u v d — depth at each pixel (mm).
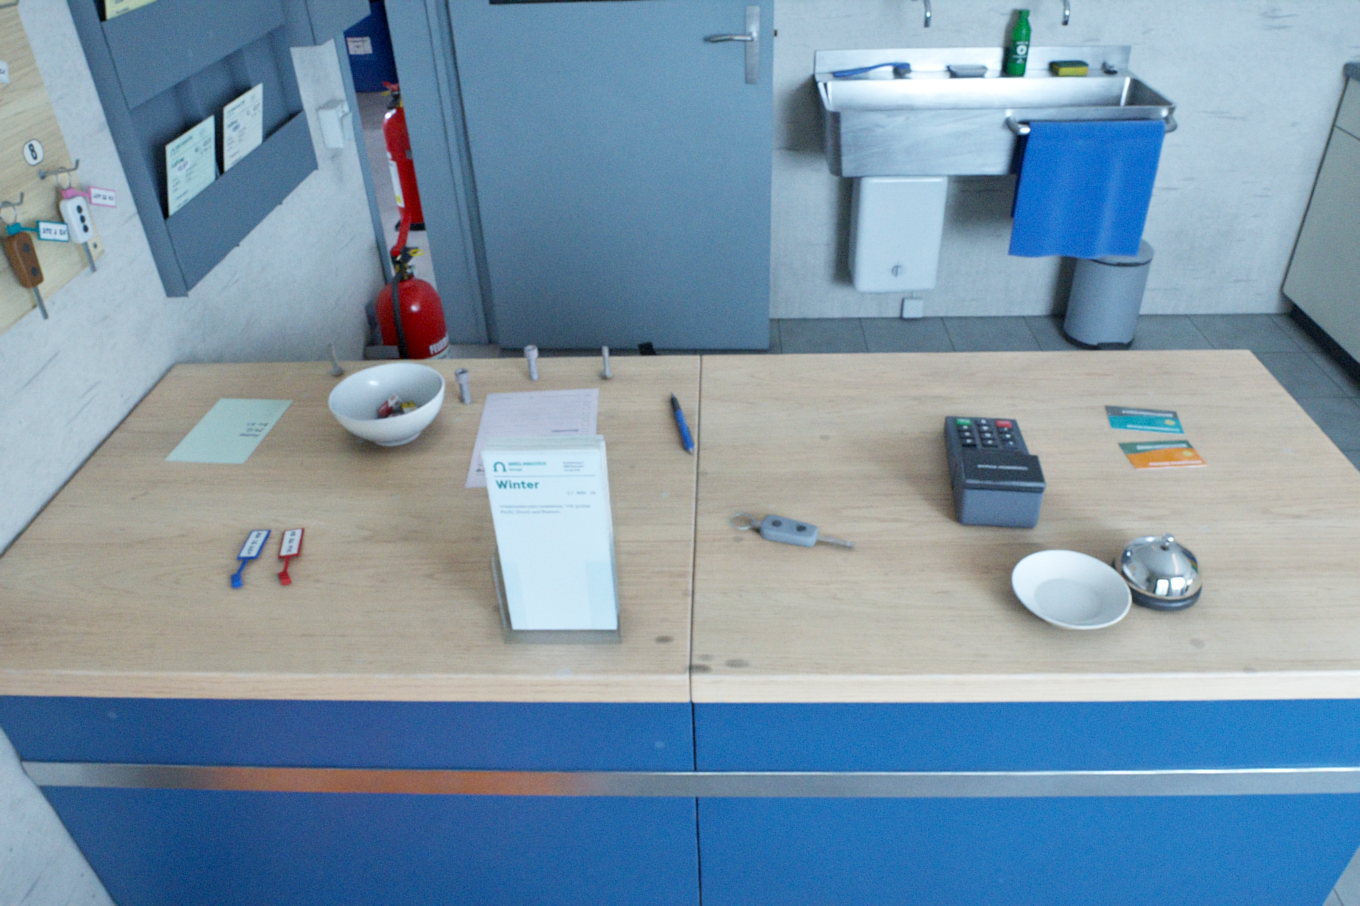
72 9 1187
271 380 1360
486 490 1131
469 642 931
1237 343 3403
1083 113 2761
